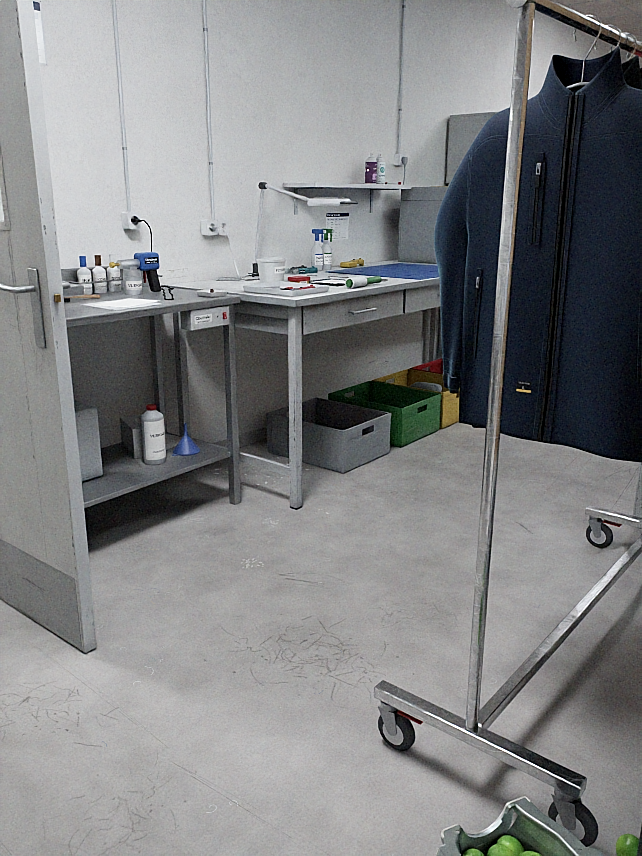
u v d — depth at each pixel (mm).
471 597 2483
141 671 2091
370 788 1682
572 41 6231
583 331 1536
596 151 1440
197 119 3358
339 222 4282
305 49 3809
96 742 1821
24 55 1706
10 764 1752
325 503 3242
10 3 1688
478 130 4841
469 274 1682
